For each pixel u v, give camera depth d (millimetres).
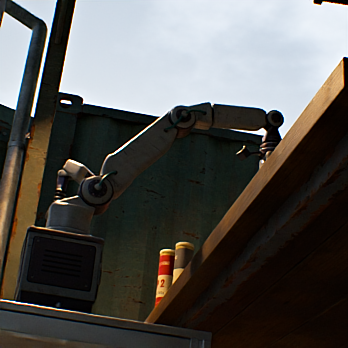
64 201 1743
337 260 1455
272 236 1262
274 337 2033
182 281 1708
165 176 4128
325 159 1075
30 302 1569
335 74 949
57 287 1592
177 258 2237
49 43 3235
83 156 4060
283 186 1178
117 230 3949
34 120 3076
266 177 1181
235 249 1447
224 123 1944
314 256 1445
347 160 996
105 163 1811
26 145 3110
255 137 4293
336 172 1030
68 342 1400
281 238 1266
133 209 3985
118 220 3972
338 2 4099
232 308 1812
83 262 1625
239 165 4217
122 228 3954
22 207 2919
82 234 1698
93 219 3909
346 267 1486
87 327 1400
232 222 1347
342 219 1274
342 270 1504
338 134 1017
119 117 4167
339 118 980
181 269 2216
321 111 979
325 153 1069
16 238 2865
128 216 3975
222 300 1618
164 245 3968
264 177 1193
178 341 1433
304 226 1211
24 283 1578
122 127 4194
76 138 4111
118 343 1402
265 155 1937
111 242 3916
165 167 4148
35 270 1591
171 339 1431
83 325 1399
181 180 4128
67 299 1592
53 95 3139
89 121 4149
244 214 1290
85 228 1726
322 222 1293
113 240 3922
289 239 1267
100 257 1644
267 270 1541
